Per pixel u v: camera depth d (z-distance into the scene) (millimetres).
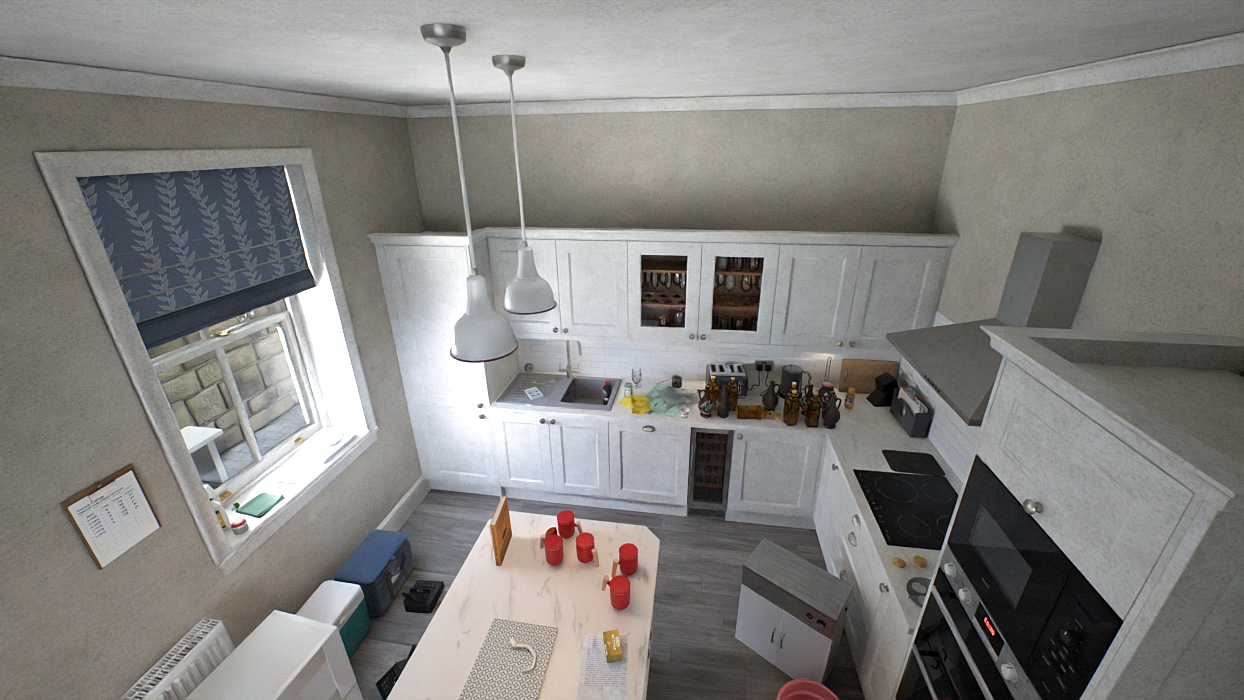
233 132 2180
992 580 1404
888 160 3074
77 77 1593
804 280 3117
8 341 1475
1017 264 2039
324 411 3162
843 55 1662
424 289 3264
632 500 3711
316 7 1014
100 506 1726
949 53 1628
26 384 1522
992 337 1414
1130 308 1674
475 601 2004
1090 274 1856
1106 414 1006
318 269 2783
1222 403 1135
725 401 3281
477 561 2200
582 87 2501
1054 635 1154
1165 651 932
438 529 3586
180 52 1423
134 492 1836
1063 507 1160
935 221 3122
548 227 3605
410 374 3540
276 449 2829
